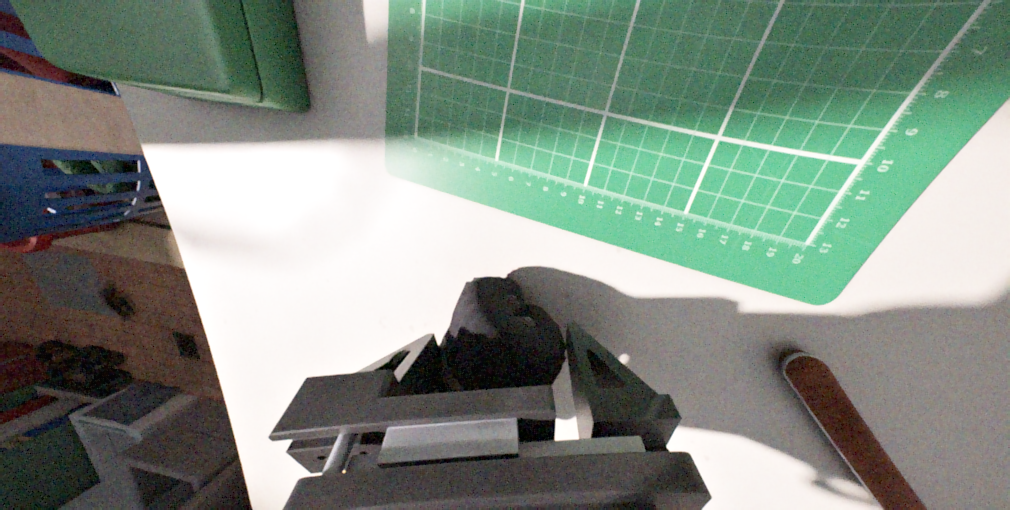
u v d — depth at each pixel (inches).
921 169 4.14
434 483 2.51
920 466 5.31
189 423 60.41
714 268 5.05
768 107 4.28
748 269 4.92
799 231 4.61
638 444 2.88
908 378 4.96
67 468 64.64
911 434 5.19
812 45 4.02
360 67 5.74
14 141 10.16
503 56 4.93
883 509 5.25
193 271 8.77
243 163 7.16
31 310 69.41
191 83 4.96
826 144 4.25
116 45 5.08
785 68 4.13
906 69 3.92
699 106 4.45
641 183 4.95
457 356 4.75
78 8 5.04
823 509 5.94
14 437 63.89
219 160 7.31
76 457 65.25
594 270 5.70
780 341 5.24
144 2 4.72
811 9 3.93
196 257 8.56
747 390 5.63
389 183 6.31
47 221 16.08
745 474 6.15
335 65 5.86
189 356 63.03
